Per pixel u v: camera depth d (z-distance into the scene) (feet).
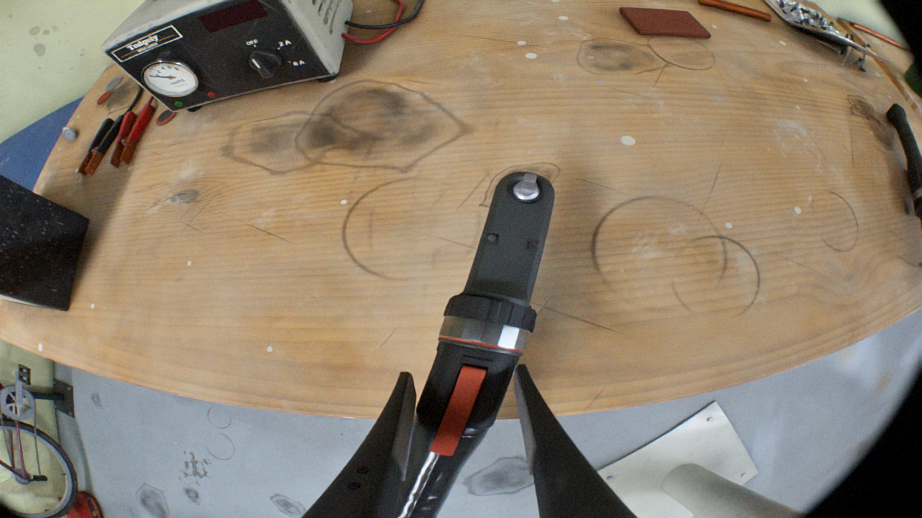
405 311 0.807
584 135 0.918
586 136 0.916
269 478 3.109
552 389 0.671
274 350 0.819
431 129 1.018
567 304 0.745
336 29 1.130
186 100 1.182
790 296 0.616
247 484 3.091
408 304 0.813
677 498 1.901
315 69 1.093
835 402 2.026
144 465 3.310
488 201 0.887
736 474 2.077
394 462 0.336
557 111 0.968
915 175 0.499
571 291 0.755
